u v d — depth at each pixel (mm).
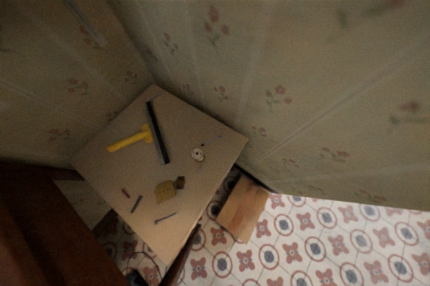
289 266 711
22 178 288
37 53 259
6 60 236
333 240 746
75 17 272
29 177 302
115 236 802
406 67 109
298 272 700
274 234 769
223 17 169
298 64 157
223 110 367
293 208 816
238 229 676
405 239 733
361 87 138
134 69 428
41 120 316
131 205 304
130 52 391
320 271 697
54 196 303
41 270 177
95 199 607
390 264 695
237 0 145
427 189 180
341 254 720
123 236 800
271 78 195
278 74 183
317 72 152
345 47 122
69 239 248
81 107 367
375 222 769
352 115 165
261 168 570
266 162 477
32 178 304
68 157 411
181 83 398
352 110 160
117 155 354
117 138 374
